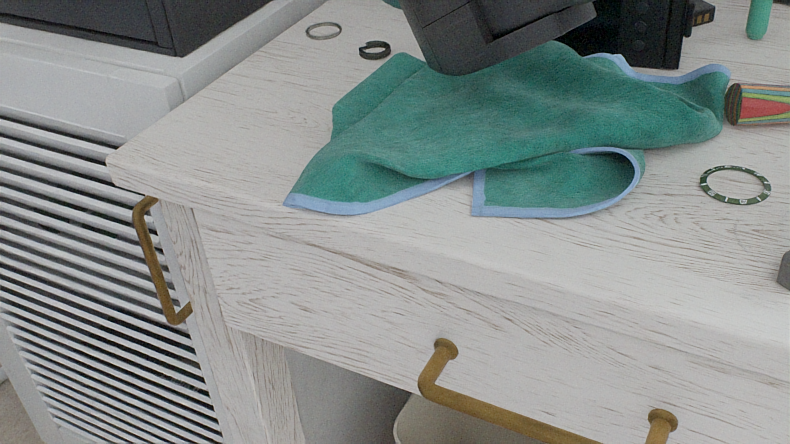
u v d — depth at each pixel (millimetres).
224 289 560
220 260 542
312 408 940
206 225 527
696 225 430
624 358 418
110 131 672
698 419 417
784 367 364
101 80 639
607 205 436
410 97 527
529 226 439
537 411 475
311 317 530
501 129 482
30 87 691
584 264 411
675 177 466
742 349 370
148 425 983
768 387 384
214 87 597
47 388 1076
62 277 950
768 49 587
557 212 440
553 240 428
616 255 415
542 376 455
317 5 763
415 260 440
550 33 398
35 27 705
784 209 436
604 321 400
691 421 421
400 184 473
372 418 1106
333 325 523
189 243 572
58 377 1028
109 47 668
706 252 412
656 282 396
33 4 692
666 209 443
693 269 402
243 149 523
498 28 414
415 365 506
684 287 392
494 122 489
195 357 825
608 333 413
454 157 468
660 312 382
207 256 547
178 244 580
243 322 573
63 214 797
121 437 1079
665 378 412
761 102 488
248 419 680
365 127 502
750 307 378
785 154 478
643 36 561
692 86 530
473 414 440
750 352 369
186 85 628
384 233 443
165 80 619
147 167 514
